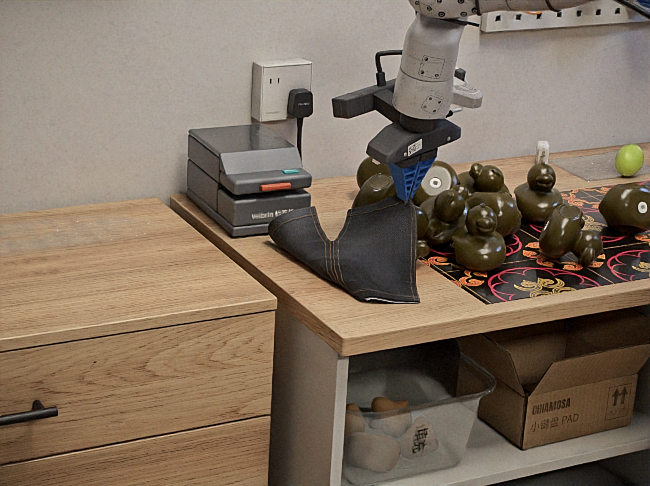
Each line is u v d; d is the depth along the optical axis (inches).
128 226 84.09
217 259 80.13
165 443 75.53
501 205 83.22
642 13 70.58
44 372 71.01
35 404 71.00
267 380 77.12
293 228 80.68
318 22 90.82
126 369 73.03
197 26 87.23
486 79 97.98
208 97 89.10
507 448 83.69
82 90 85.28
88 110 85.86
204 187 86.08
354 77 93.30
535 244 84.78
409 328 73.12
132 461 74.98
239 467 78.17
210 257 80.35
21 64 83.10
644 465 89.38
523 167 98.27
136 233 83.13
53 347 70.78
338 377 73.57
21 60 83.03
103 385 72.74
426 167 79.09
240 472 78.31
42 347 70.52
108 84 85.89
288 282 77.65
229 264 79.55
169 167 89.48
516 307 76.16
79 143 86.29
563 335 91.16
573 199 92.58
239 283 77.17
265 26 89.26
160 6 85.75
